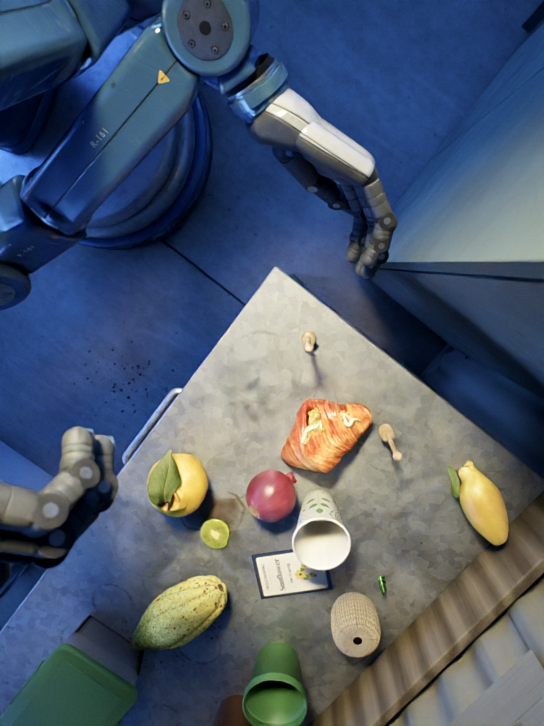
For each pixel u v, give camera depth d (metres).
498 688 0.622
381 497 0.760
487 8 1.375
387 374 0.718
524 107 0.643
